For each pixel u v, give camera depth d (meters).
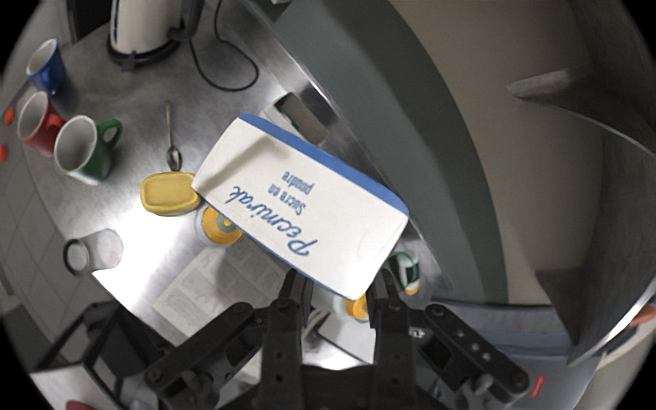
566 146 0.207
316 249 0.087
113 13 0.120
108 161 0.207
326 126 0.473
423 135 0.380
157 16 0.182
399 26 0.254
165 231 0.280
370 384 0.050
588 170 0.191
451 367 0.059
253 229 0.089
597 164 0.170
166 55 0.278
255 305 0.356
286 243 0.088
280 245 0.088
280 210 0.090
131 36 0.179
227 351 0.076
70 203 0.167
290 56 0.375
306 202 0.091
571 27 0.086
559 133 0.206
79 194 0.181
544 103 0.160
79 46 0.134
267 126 0.098
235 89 0.372
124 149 0.242
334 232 0.088
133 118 0.251
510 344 0.961
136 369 0.461
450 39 0.228
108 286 0.198
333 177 0.092
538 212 0.320
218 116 0.355
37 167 0.109
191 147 0.320
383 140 0.442
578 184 0.221
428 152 0.401
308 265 0.086
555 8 0.085
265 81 0.423
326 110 0.439
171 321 0.256
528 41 0.155
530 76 0.189
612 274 0.112
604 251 0.158
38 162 0.110
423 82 0.306
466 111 0.298
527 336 0.906
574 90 0.124
